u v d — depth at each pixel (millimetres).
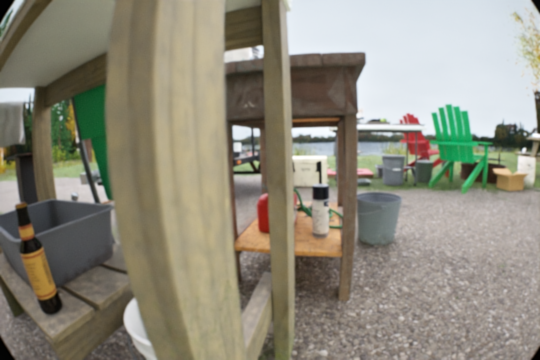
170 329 127
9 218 500
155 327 131
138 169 113
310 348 588
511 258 812
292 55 649
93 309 375
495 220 1339
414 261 1017
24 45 319
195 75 142
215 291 169
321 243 859
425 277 869
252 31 481
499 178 2313
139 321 452
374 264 1043
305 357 559
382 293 815
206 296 155
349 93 655
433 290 770
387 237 1221
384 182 2969
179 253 126
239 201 2391
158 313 128
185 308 129
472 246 1048
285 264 495
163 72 109
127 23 103
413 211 1778
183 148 133
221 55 177
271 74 440
